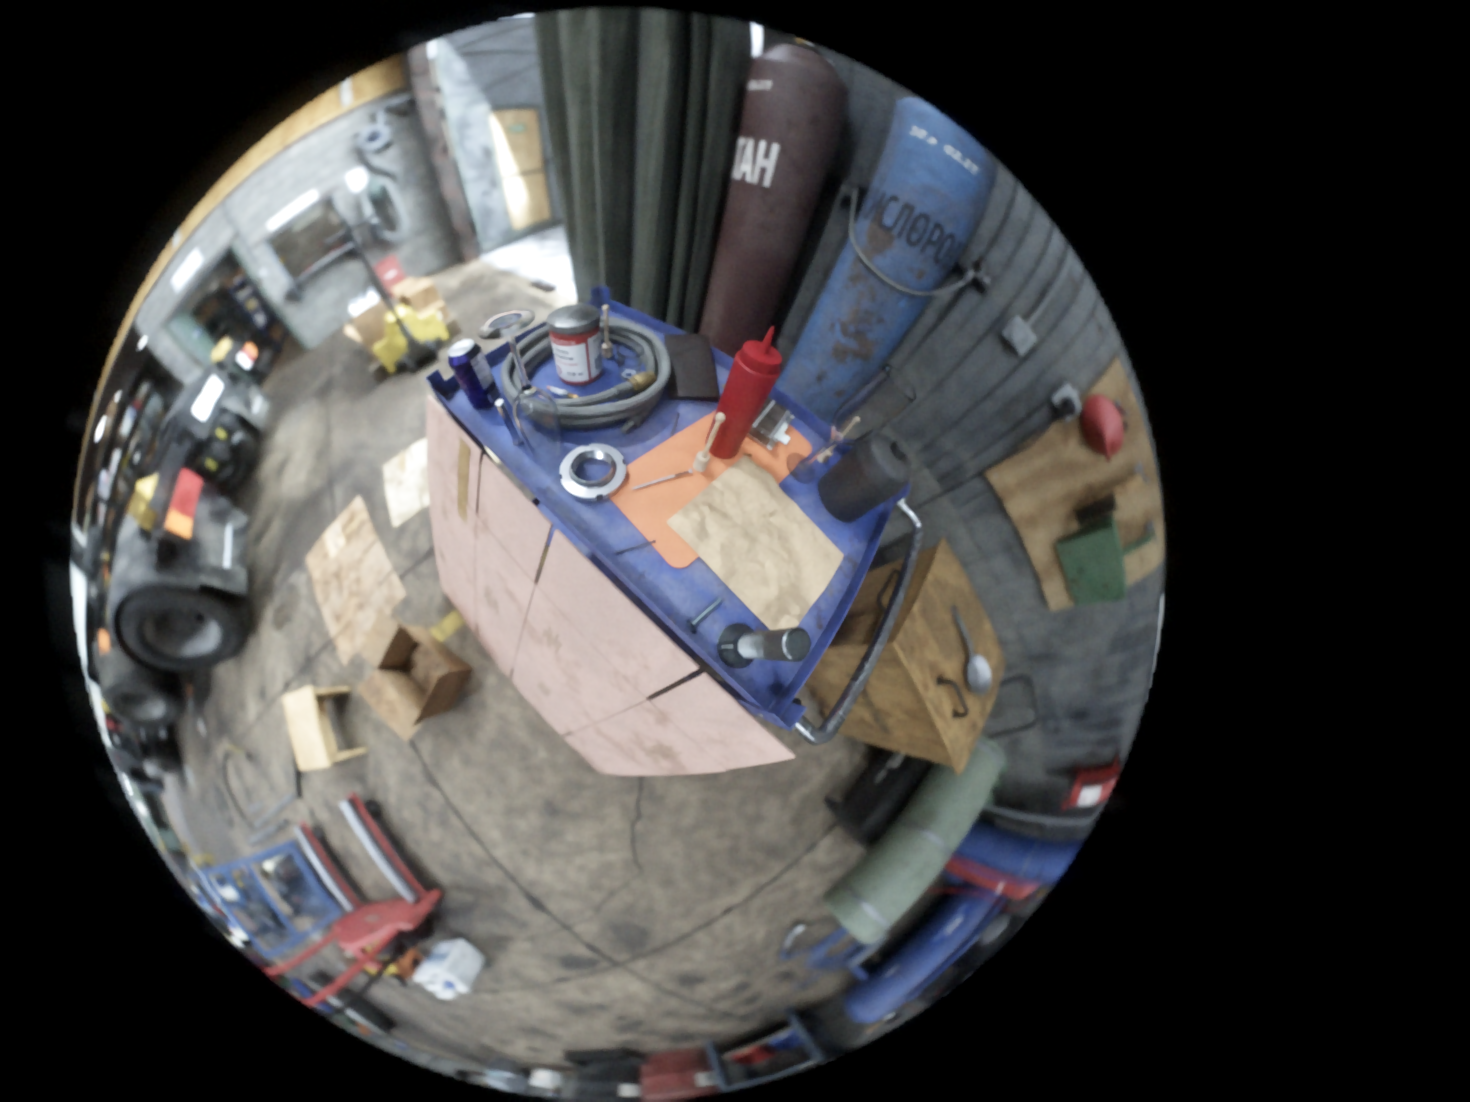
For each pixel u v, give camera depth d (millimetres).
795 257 427
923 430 545
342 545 1154
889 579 582
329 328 2063
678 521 366
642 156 319
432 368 1581
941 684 388
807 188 238
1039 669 318
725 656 313
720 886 689
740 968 461
